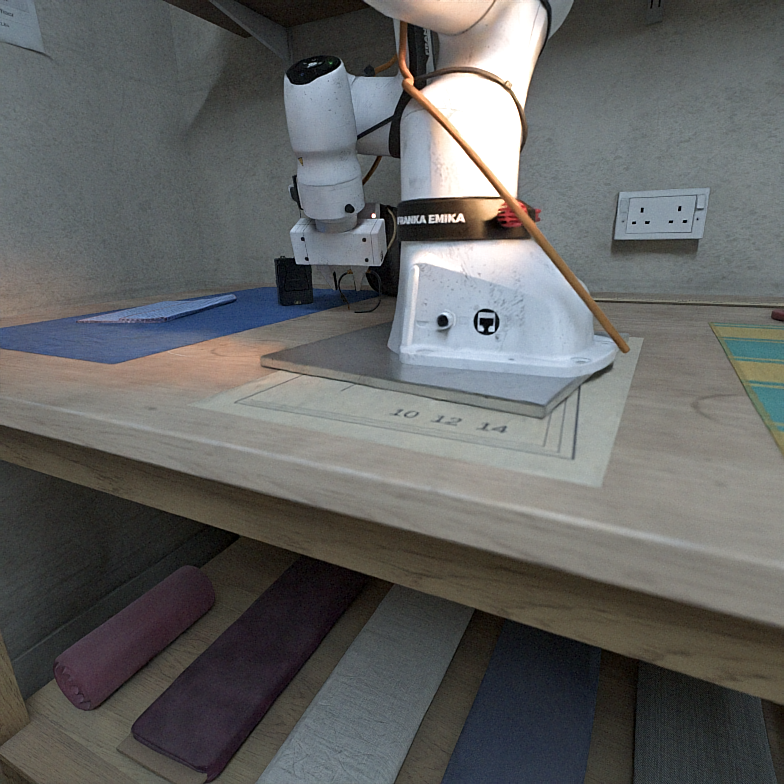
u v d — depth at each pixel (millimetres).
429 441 310
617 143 947
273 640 1007
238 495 407
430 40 638
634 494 244
